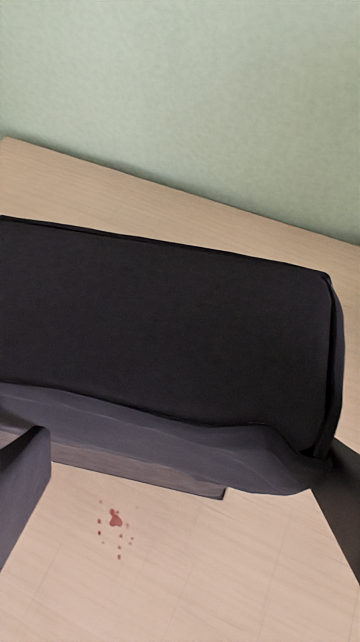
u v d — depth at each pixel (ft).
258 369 0.346
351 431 1.010
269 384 0.340
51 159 1.500
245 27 0.983
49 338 0.363
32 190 1.426
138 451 0.430
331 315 0.414
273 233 1.315
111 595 0.856
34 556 0.892
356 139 1.079
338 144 1.110
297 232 1.316
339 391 0.341
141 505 0.938
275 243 1.296
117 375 0.346
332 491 0.361
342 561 0.878
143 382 0.342
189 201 1.388
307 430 0.321
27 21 1.209
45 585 0.866
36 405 0.366
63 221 1.355
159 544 0.899
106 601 0.851
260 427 0.324
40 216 1.367
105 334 0.364
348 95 1.005
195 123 1.241
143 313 0.374
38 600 0.854
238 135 1.213
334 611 0.837
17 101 1.472
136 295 0.383
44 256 0.407
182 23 1.035
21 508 0.353
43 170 1.473
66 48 1.225
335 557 0.882
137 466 0.730
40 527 0.919
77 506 0.939
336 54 0.948
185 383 0.341
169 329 0.366
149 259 0.403
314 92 1.032
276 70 1.029
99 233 0.424
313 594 0.851
